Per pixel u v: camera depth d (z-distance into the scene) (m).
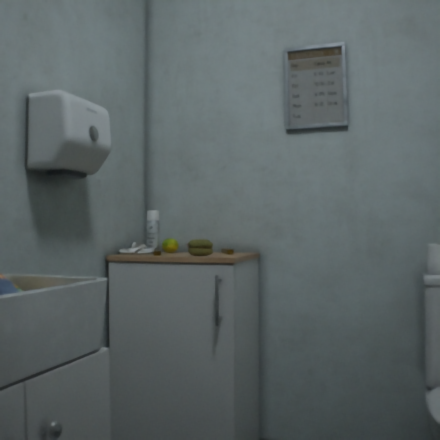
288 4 2.018
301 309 1.965
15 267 1.430
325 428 1.917
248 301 1.873
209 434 1.721
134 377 1.824
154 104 2.207
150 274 1.814
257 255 1.985
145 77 2.217
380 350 1.860
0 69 1.382
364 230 1.894
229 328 1.709
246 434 1.825
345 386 1.898
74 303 0.979
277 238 2.006
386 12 1.887
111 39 1.948
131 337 1.833
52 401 0.915
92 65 1.822
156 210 2.188
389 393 1.843
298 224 1.980
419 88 1.840
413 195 1.838
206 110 2.124
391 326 1.849
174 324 1.777
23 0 1.469
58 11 1.631
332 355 1.919
